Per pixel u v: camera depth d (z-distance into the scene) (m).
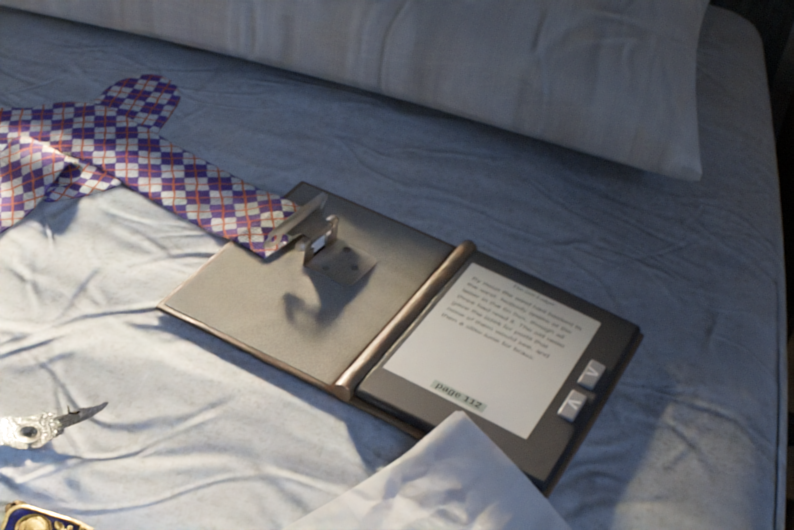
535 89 0.745
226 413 0.642
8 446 0.632
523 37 0.747
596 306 0.674
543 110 0.751
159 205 0.774
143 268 0.730
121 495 0.605
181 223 0.760
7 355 0.680
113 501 0.603
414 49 0.778
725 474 0.593
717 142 0.826
